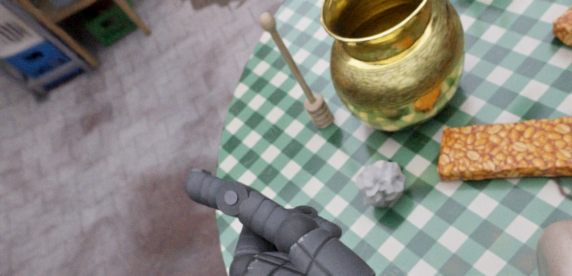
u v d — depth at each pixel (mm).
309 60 448
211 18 2513
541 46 355
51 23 2504
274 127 427
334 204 366
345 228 353
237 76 2233
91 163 2366
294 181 391
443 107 341
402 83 304
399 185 328
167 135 2244
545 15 366
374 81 308
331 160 386
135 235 2031
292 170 397
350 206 360
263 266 153
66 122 2583
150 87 2457
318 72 436
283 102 437
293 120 422
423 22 293
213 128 2139
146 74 2517
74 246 2144
